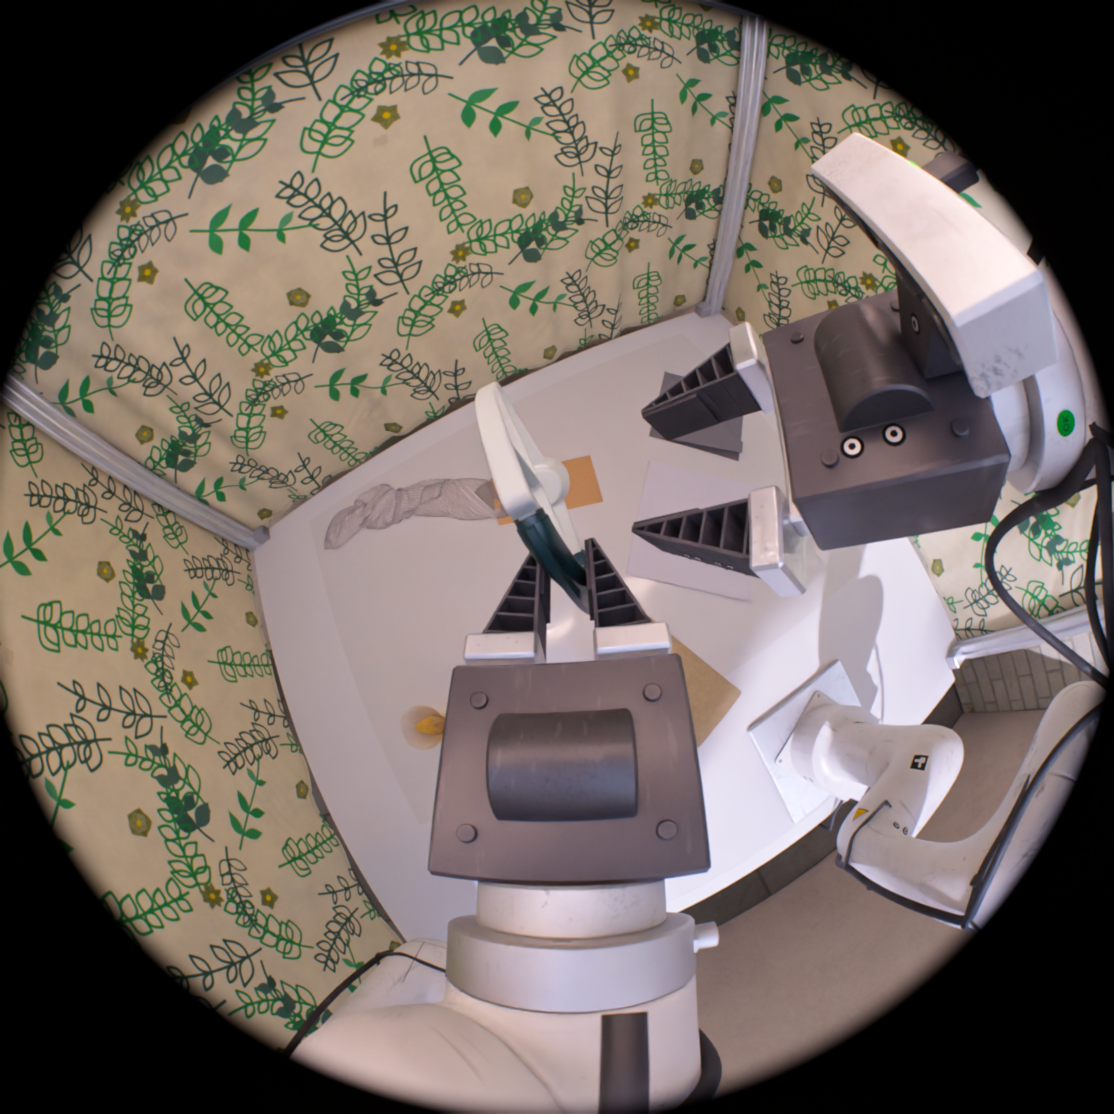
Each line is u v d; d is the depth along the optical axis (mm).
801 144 283
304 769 527
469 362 647
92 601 252
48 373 156
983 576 380
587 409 691
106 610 273
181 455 445
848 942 443
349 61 127
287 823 422
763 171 389
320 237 324
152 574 388
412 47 141
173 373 328
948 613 969
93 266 127
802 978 419
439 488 657
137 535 377
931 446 72
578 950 57
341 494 699
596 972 53
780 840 427
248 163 178
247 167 182
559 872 84
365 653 593
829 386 99
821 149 262
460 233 421
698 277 676
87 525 270
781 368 121
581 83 246
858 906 549
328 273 374
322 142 211
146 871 148
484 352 649
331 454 659
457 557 628
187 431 418
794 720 476
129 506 369
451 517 649
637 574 585
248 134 147
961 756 191
